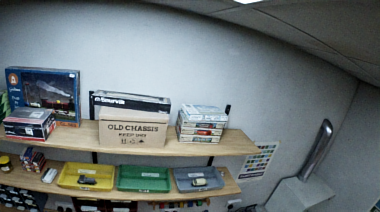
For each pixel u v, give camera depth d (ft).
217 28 2.631
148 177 3.122
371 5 0.502
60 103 2.241
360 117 4.026
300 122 4.011
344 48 1.545
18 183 2.154
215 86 3.053
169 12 2.386
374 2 0.467
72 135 2.258
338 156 4.660
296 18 1.287
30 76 1.969
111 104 2.242
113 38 2.369
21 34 1.954
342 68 3.336
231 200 4.698
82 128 2.480
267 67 3.120
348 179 4.112
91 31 2.248
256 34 2.799
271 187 4.999
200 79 2.939
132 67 2.614
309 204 3.812
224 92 3.141
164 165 3.556
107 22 2.252
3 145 2.554
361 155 3.831
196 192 3.085
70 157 3.013
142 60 2.604
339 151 4.654
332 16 0.884
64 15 2.046
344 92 4.065
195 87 2.980
